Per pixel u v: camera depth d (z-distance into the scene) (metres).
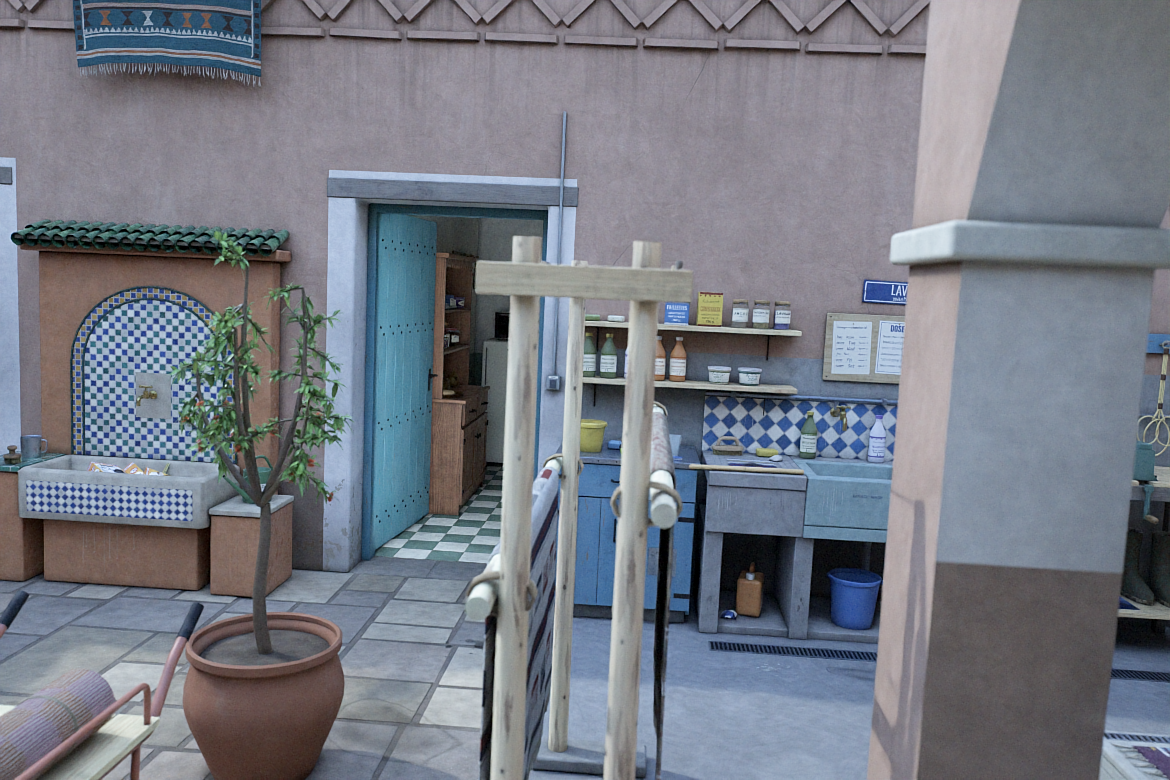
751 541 5.141
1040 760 1.550
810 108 4.882
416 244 6.106
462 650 4.263
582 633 4.539
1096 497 1.499
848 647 4.515
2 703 3.550
